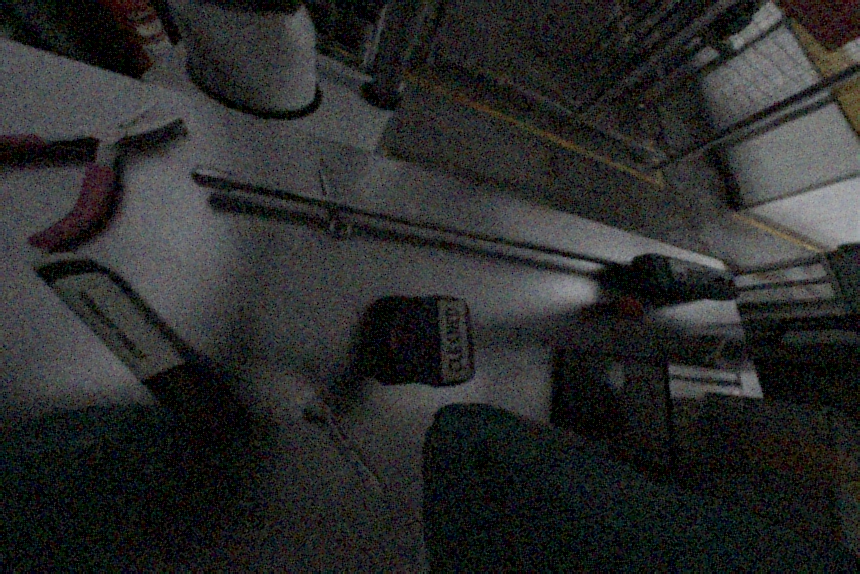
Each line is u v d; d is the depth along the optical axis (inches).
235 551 4.86
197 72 16.62
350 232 7.25
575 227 11.18
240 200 6.63
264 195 6.46
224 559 4.78
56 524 2.07
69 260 4.67
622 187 81.64
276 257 6.56
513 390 7.89
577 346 9.31
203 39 14.20
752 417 9.45
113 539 2.53
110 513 2.54
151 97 6.57
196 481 4.93
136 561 4.41
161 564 4.50
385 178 8.40
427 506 2.80
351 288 7.01
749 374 12.81
